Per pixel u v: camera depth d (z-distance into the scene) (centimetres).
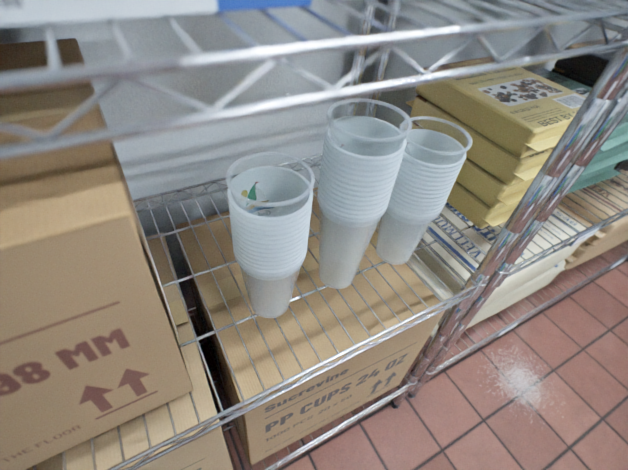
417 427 98.3
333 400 70.7
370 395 82.3
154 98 61.5
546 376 111.7
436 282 88.9
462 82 66.1
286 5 21.7
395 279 69.0
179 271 91.9
